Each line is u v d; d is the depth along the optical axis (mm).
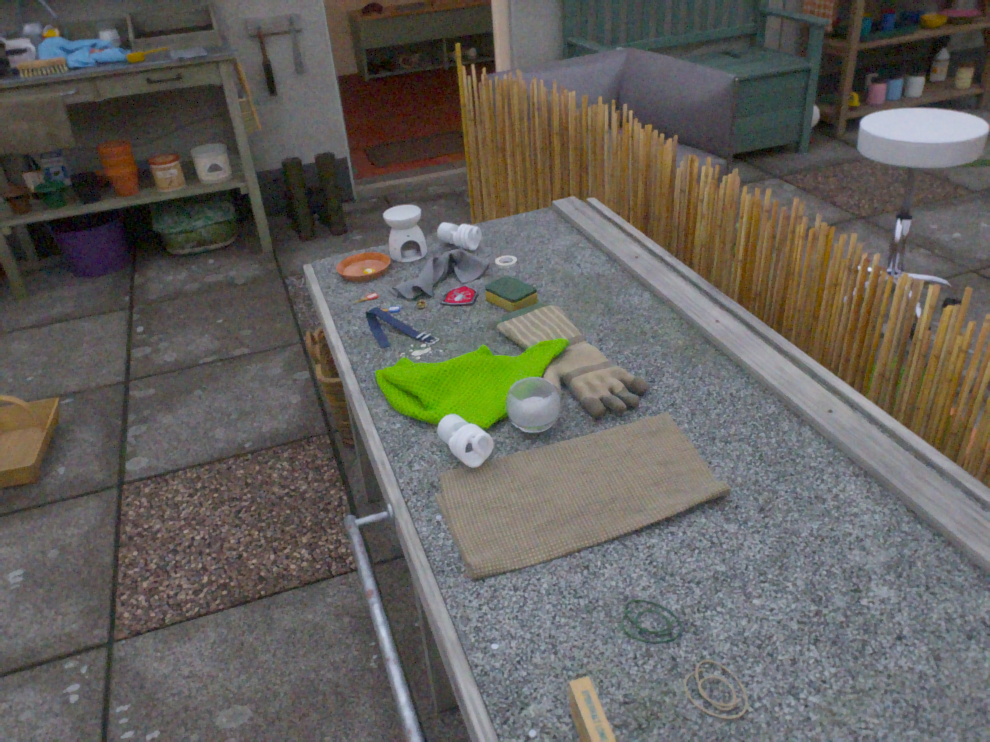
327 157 3682
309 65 3897
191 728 1709
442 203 4140
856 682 886
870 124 2624
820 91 4879
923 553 1026
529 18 4125
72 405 2790
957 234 3423
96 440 2607
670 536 1090
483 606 1022
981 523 1034
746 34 4552
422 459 1277
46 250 3911
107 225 3582
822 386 1335
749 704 877
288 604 1974
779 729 850
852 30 4272
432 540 1127
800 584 1003
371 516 1216
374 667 1803
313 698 1748
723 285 1826
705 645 943
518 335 1529
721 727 858
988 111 4747
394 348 1568
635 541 1089
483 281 1768
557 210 2042
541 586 1040
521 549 1090
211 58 3297
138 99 3734
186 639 1907
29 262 3859
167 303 3397
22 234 3788
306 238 3837
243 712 1732
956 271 3151
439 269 1798
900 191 3851
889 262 2828
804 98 4245
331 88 3978
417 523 1158
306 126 4025
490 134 2676
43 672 1858
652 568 1047
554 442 1280
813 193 3911
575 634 973
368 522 1212
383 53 6746
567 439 1283
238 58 3785
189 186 3590
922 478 1111
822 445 1213
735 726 857
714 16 4440
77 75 3177
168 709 1752
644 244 1837
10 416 2641
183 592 2031
